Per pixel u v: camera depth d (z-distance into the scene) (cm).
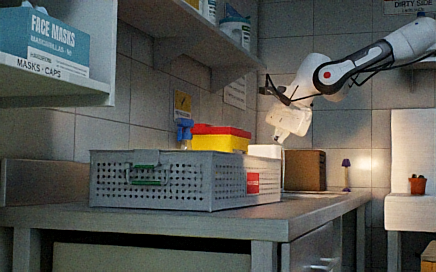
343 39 308.3
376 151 299.5
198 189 117.1
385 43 182.0
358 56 182.3
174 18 169.2
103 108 163.0
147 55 189.8
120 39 172.4
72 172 145.1
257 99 321.0
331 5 311.4
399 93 297.7
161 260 118.7
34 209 118.9
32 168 130.0
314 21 313.7
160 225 109.9
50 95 114.1
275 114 201.3
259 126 319.8
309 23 314.5
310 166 277.8
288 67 316.7
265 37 321.8
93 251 123.6
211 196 116.1
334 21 310.3
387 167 297.4
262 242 104.6
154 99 194.9
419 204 227.2
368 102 302.3
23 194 127.0
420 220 226.7
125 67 175.4
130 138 178.4
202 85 238.8
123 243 155.0
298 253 114.9
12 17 90.1
